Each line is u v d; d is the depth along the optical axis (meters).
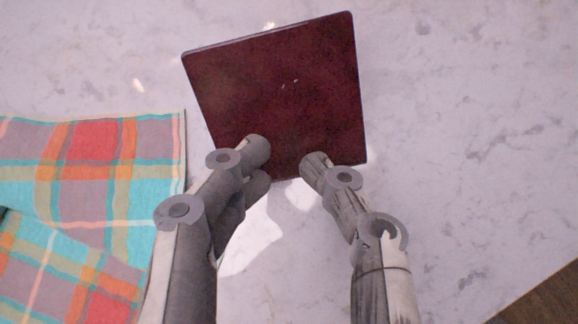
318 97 0.176
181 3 0.236
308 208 0.218
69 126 0.233
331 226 0.216
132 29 0.240
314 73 0.169
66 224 0.214
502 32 0.209
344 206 0.124
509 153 0.205
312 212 0.218
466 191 0.207
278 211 0.221
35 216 0.214
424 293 0.207
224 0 0.233
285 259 0.218
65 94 0.244
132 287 0.227
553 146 0.202
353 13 0.221
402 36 0.216
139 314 0.080
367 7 0.220
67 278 0.233
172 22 0.237
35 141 0.222
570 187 0.200
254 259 0.221
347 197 0.126
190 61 0.161
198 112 0.231
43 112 0.246
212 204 0.109
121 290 0.228
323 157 0.151
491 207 0.204
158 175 0.223
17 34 0.252
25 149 0.217
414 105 0.213
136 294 0.226
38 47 0.249
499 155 0.205
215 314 0.103
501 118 0.206
